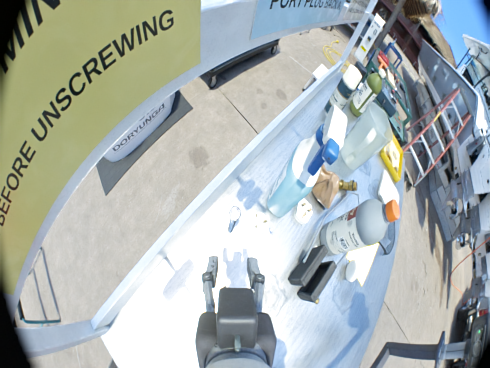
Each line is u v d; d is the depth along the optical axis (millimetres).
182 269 341
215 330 82
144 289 297
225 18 102
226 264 370
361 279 426
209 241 380
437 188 2080
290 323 348
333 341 342
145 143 1230
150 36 66
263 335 83
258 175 472
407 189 1901
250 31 133
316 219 466
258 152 479
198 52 104
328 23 256
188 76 114
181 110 1427
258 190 456
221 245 383
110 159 1043
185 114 1428
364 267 444
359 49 3039
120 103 74
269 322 93
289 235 431
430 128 2544
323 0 178
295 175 299
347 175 559
